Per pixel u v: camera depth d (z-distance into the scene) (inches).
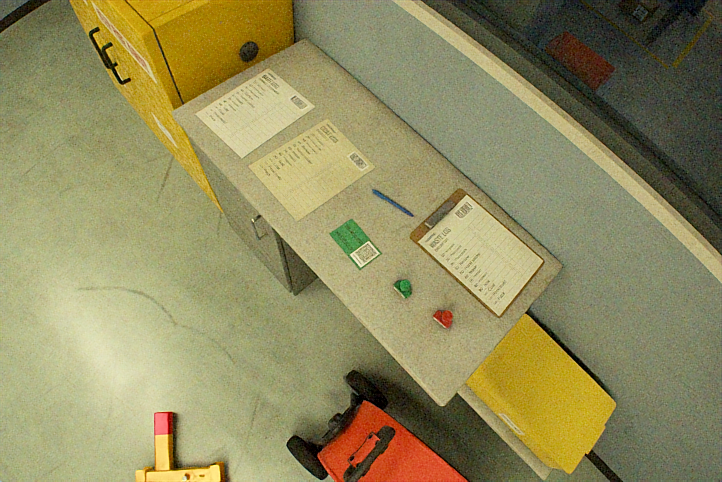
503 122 35.42
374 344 70.36
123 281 68.98
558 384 46.63
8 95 81.66
